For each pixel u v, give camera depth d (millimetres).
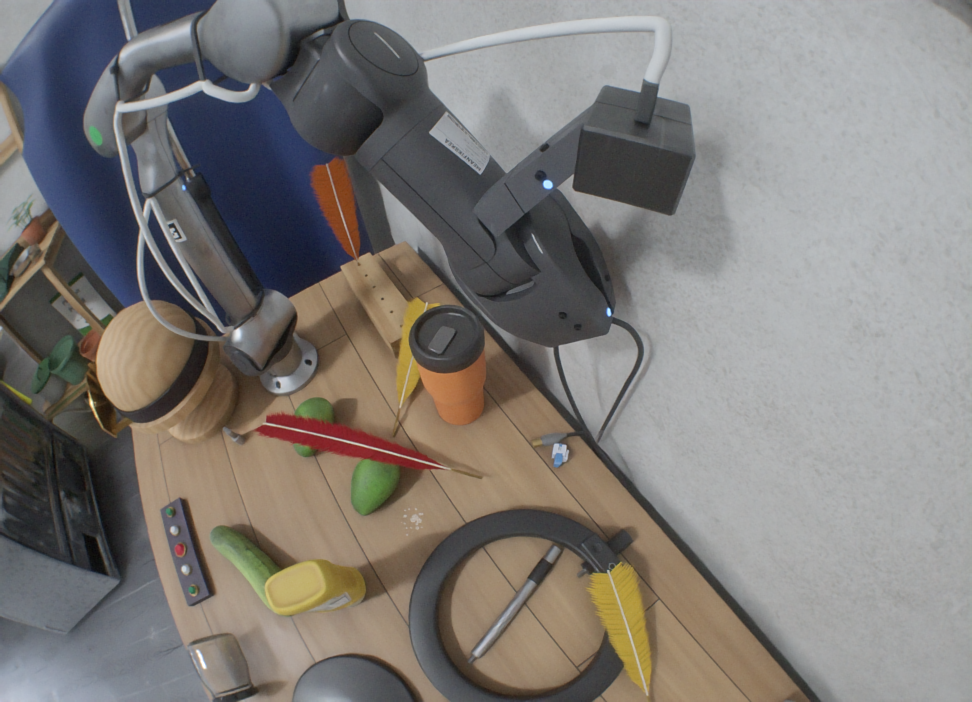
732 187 200
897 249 129
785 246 190
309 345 604
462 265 261
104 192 419
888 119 100
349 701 323
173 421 426
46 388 1031
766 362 242
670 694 334
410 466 460
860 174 129
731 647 358
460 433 534
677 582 414
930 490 146
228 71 164
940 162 86
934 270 114
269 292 506
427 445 524
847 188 140
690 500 411
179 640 866
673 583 413
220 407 532
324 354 609
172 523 431
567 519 444
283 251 764
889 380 160
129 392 371
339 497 481
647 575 422
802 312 199
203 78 163
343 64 162
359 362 600
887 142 107
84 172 365
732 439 307
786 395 237
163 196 291
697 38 158
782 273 200
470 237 237
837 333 183
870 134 113
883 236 134
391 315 598
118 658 746
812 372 210
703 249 244
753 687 322
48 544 640
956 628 108
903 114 92
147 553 1027
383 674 349
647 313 329
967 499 116
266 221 691
